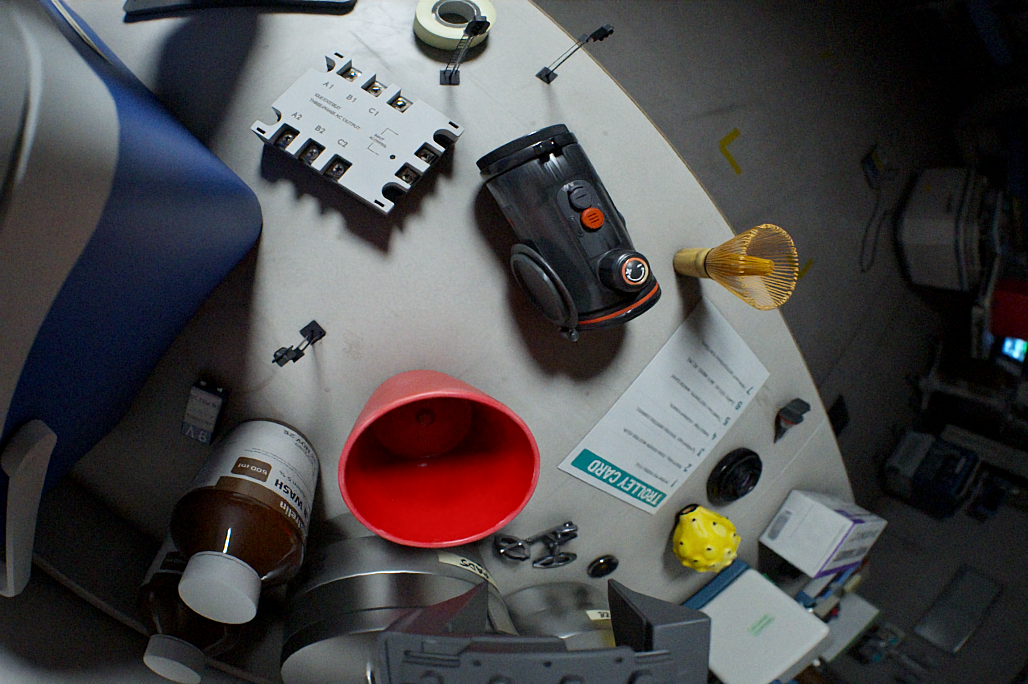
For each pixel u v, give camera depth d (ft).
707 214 1.086
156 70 0.523
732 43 4.126
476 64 0.786
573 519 1.195
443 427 0.949
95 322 0.303
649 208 1.020
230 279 0.739
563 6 3.360
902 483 7.637
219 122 0.635
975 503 6.892
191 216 0.384
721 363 1.229
